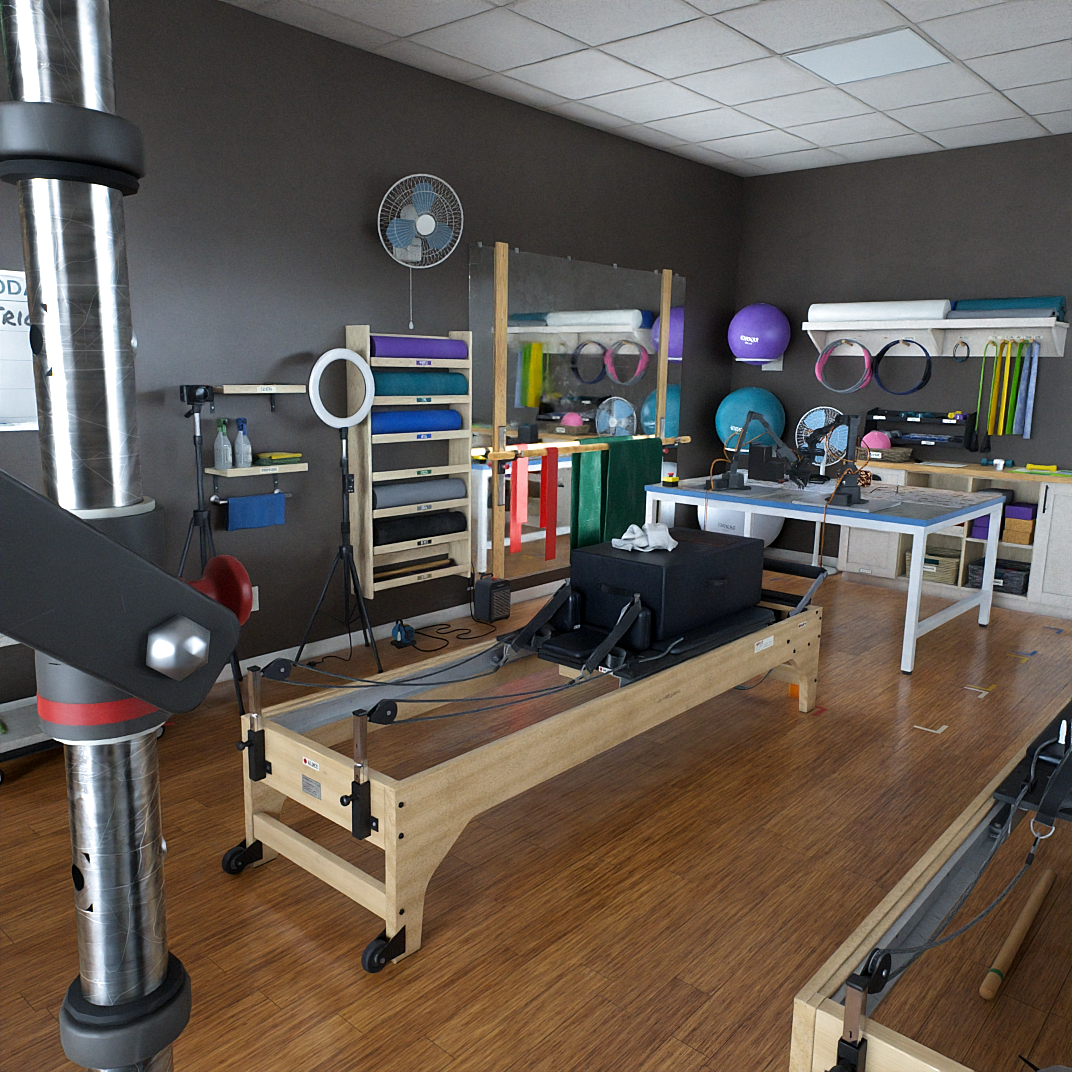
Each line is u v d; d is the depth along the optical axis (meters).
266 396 4.167
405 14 3.872
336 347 4.415
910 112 5.194
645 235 6.152
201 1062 1.935
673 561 3.233
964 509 4.701
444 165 4.765
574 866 2.703
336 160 4.276
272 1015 2.073
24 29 0.292
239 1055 1.955
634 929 2.409
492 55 4.356
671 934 2.392
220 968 2.228
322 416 4.169
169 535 3.910
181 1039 1.999
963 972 2.275
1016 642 5.057
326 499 4.492
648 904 2.522
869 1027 1.421
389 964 2.252
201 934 2.357
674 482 5.315
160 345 3.770
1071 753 2.153
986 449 6.008
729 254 6.983
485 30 4.034
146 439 3.779
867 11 3.752
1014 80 4.612
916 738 3.704
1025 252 5.801
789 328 6.679
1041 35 4.004
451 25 3.973
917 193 6.176
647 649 3.177
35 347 0.318
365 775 2.211
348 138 4.309
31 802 3.033
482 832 2.886
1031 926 2.471
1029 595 5.612
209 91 3.783
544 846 2.810
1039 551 5.544
